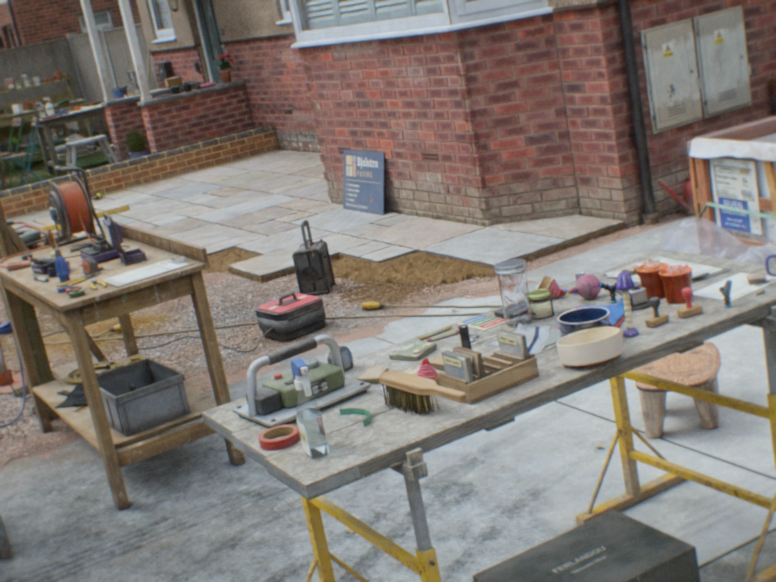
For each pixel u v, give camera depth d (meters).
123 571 4.146
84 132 19.889
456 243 7.750
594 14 7.194
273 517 4.333
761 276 3.291
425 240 8.018
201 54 15.872
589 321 3.156
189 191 12.392
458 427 2.726
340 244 8.420
